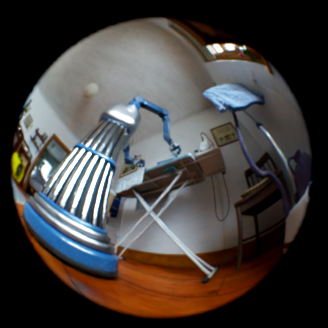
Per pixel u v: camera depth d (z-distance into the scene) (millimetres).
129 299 101
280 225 392
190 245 893
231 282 154
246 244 561
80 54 773
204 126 1872
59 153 3201
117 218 1709
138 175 996
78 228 282
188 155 838
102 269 215
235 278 176
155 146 2384
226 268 410
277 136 483
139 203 1373
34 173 955
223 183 1105
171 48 1136
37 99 955
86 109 2202
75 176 412
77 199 364
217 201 1031
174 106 2198
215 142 1510
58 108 1946
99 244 289
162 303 101
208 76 1524
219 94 731
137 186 1216
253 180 884
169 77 1699
